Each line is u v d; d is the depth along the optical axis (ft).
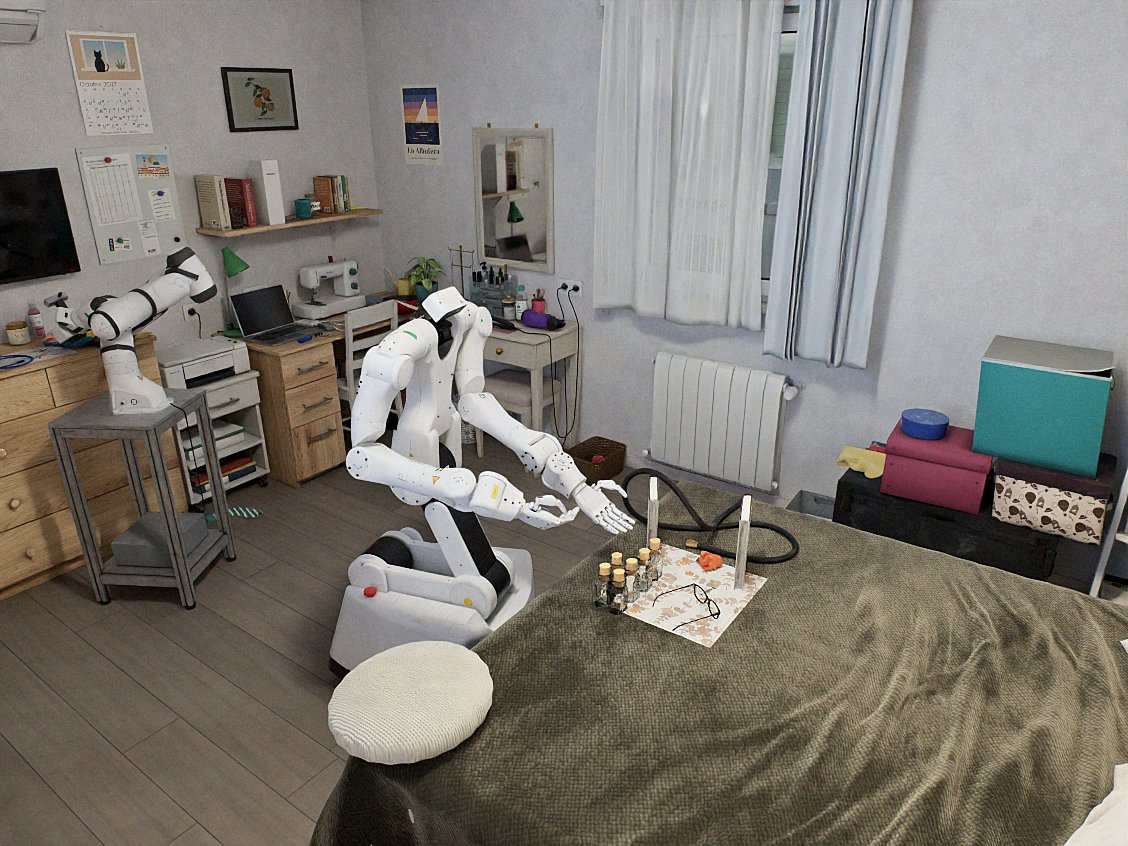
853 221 9.569
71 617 9.722
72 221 10.949
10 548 9.835
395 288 15.862
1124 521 8.824
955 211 9.495
